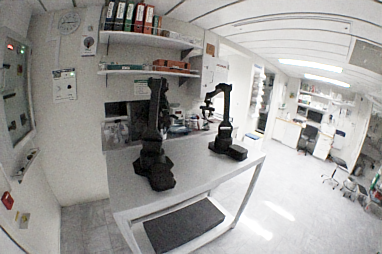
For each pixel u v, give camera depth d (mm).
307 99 3046
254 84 2346
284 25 841
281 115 3946
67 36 693
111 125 1106
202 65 1304
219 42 1613
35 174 713
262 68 2425
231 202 1575
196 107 1780
